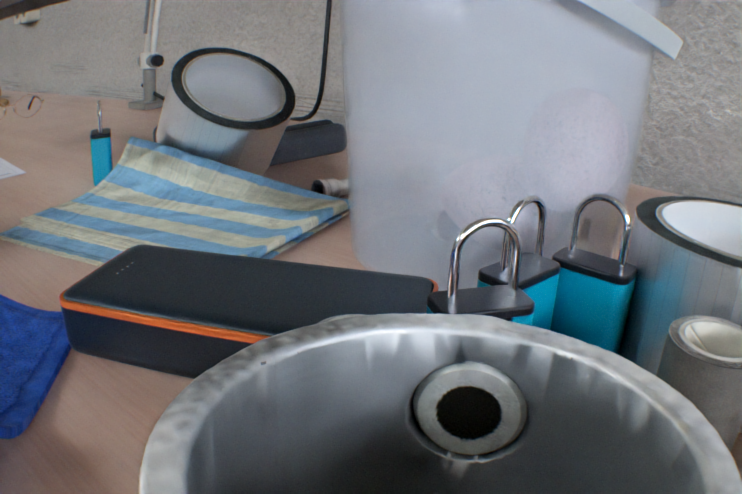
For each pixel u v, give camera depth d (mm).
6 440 187
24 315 264
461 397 85
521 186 339
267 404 72
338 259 367
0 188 510
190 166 470
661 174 623
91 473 179
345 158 630
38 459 180
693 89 572
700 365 165
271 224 410
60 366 236
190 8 1034
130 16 1165
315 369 77
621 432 70
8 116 1008
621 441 70
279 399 74
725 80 546
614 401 70
